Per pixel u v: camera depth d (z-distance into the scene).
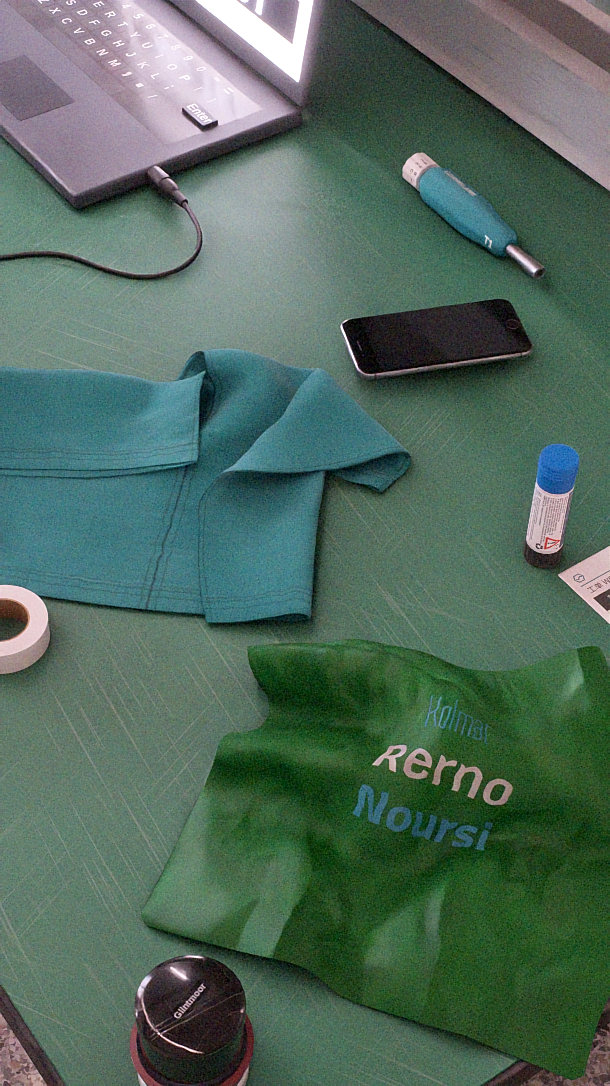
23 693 1.104
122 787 1.057
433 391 1.307
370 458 1.235
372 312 1.369
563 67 1.434
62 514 1.207
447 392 1.307
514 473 1.250
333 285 1.390
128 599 1.156
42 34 1.600
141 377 1.310
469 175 1.497
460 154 1.518
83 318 1.355
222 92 1.542
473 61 1.530
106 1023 0.951
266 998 0.964
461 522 1.215
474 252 1.424
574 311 1.375
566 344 1.348
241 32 1.562
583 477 1.249
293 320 1.360
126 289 1.381
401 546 1.199
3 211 1.446
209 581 1.165
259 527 1.200
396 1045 0.946
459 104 1.571
